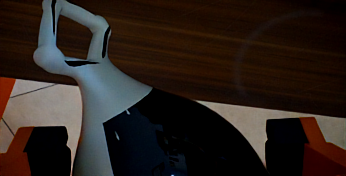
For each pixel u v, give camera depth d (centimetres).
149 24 29.1
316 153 15.0
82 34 29.6
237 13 28.7
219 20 29.0
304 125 16.2
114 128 16.2
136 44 29.9
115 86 16.9
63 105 167.7
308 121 16.4
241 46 30.0
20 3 28.4
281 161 15.7
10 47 30.2
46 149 15.8
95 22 18.5
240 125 172.1
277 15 28.7
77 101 166.7
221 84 31.6
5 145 178.5
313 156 15.1
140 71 31.1
